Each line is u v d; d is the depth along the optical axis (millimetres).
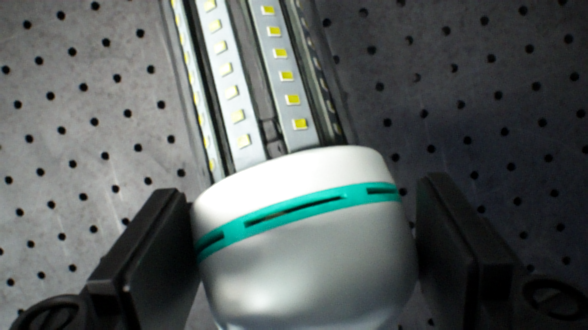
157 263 91
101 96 292
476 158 286
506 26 273
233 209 95
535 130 282
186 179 298
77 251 310
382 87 290
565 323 61
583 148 290
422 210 104
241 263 92
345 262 88
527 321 62
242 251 92
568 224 290
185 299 107
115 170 299
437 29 276
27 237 310
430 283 100
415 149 287
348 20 277
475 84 279
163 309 92
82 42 288
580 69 275
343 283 87
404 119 285
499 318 70
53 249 310
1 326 321
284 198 92
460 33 275
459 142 285
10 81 294
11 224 309
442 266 89
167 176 298
